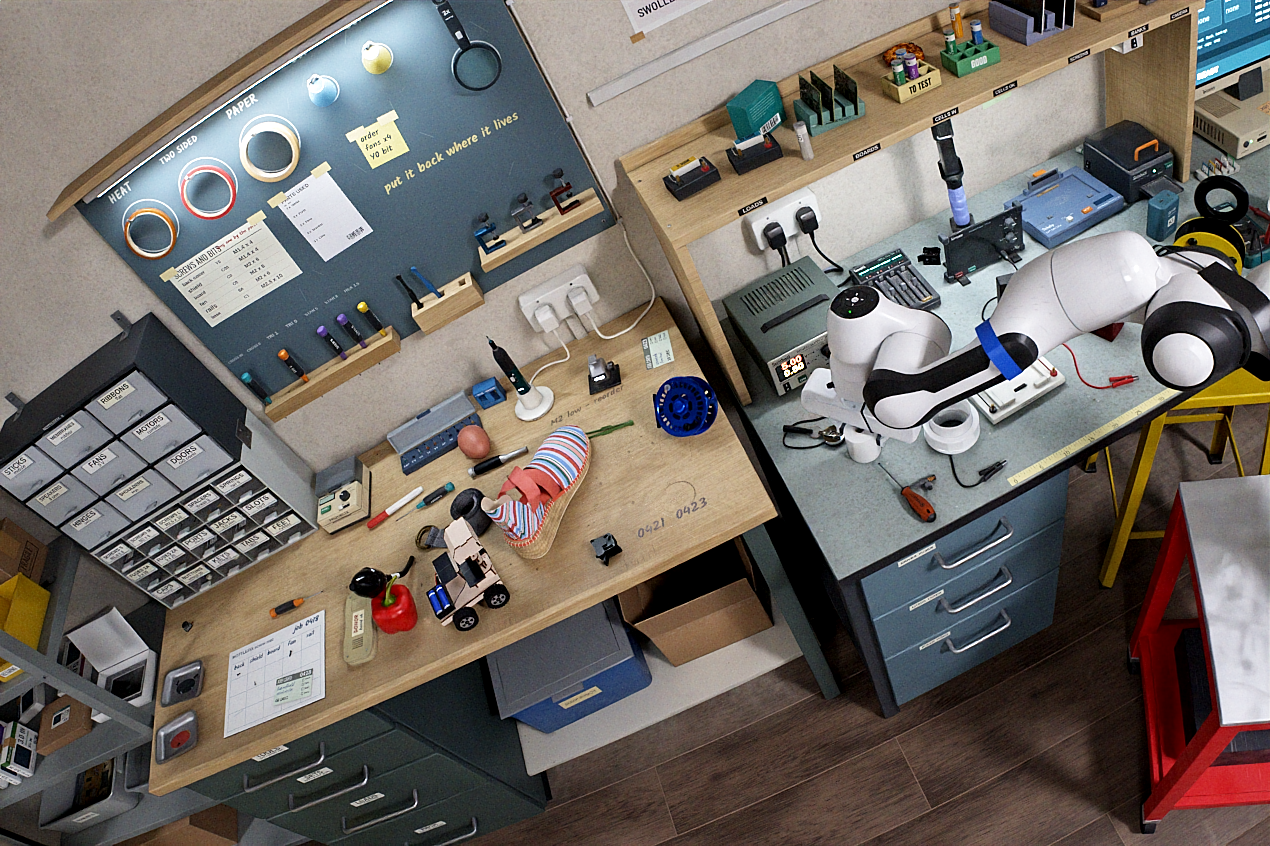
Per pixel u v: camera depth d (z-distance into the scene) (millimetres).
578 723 1911
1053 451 1206
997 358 918
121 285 1277
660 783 1919
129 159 1049
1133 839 1411
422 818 1730
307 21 1037
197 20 1034
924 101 1202
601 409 1486
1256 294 710
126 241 1189
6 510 1508
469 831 1847
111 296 1284
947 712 1753
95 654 1629
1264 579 979
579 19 1210
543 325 1521
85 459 1368
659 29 1255
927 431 1272
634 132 1374
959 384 975
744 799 1814
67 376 1331
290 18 1079
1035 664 1733
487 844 1976
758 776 1837
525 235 1388
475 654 1270
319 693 1318
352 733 1400
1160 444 1921
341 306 1427
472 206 1369
